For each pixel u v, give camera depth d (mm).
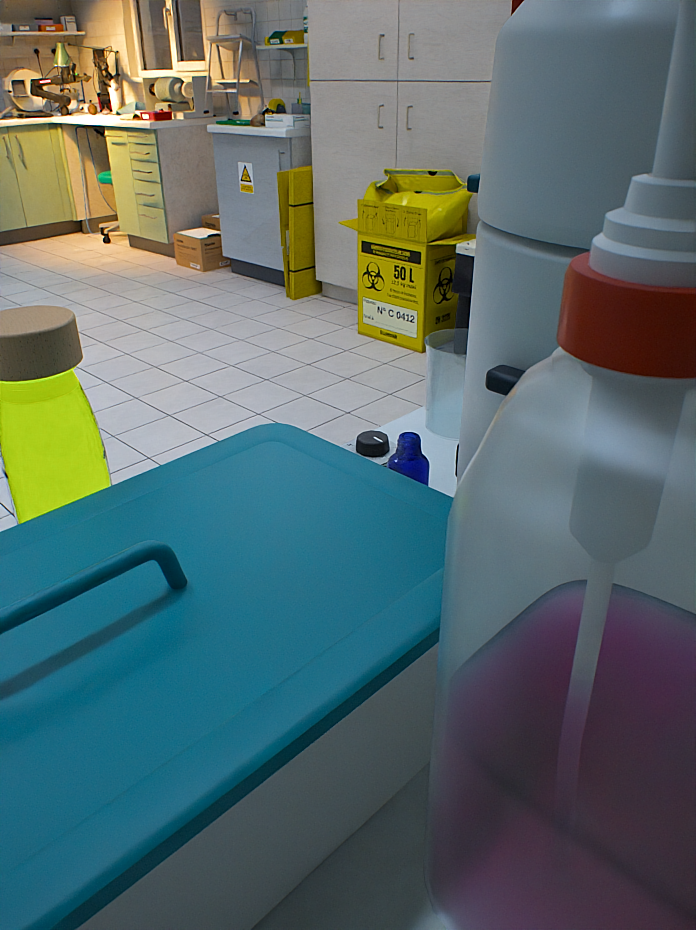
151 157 4764
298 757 276
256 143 4047
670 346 184
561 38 355
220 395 2980
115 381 3129
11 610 278
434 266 3221
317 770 292
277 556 357
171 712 271
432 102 3205
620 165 356
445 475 653
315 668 289
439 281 3284
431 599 325
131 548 313
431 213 3143
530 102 381
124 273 4769
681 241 180
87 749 256
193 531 377
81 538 372
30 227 5717
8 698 278
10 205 5495
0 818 232
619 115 347
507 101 400
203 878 260
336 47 3465
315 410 2840
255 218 4285
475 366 487
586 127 359
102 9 5556
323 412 2822
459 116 3135
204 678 286
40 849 223
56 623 315
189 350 3454
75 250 5409
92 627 313
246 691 280
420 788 371
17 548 365
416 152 3362
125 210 5231
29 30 5514
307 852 315
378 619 314
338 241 3927
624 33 333
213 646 302
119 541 370
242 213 4353
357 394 2971
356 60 3411
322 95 3636
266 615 319
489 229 451
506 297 434
